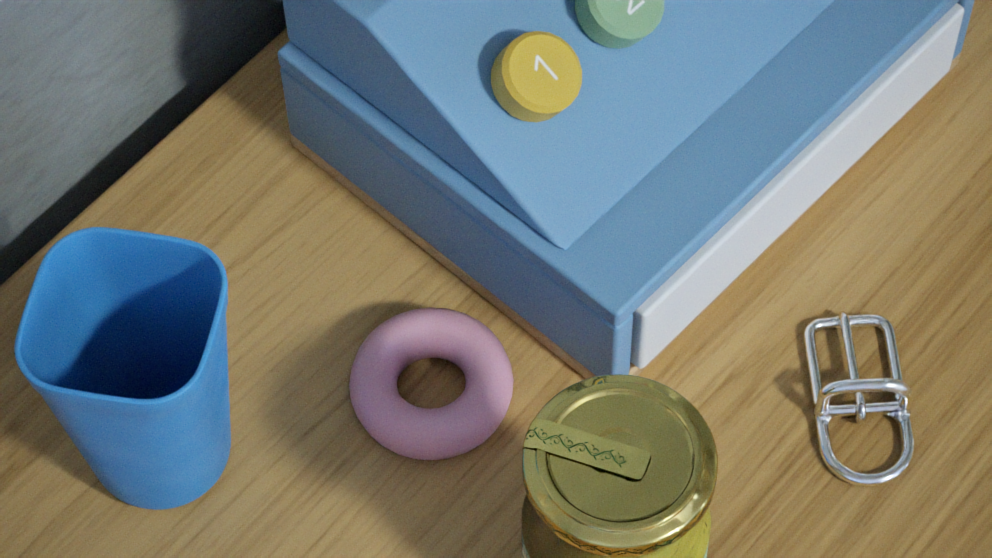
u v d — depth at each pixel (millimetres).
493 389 825
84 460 837
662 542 702
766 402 845
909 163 899
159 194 897
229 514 824
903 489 825
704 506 707
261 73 927
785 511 821
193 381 738
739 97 841
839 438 836
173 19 913
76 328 796
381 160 852
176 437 766
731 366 853
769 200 834
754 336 860
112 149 932
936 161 900
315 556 815
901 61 863
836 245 880
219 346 766
